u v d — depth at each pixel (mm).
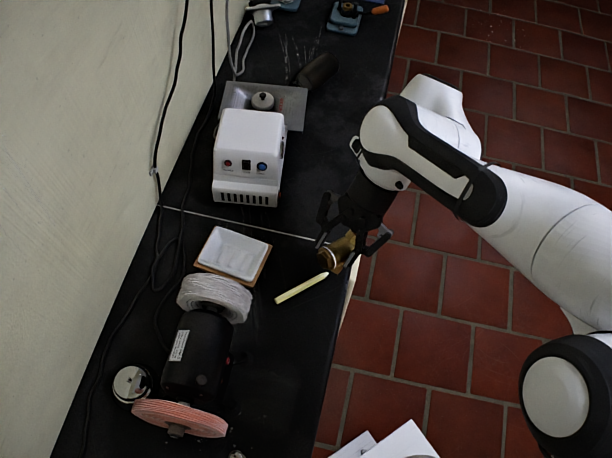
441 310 1892
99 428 870
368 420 1682
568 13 2853
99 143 792
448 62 2561
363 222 873
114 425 874
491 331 1860
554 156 2294
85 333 889
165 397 899
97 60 726
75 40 659
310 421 898
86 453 848
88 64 705
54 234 721
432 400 1725
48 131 650
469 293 1931
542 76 2559
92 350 933
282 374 936
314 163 1178
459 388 1750
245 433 881
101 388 904
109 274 939
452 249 2022
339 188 1147
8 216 607
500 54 2621
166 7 911
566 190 535
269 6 1346
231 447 869
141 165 974
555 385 421
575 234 488
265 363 945
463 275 1967
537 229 519
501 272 1983
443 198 587
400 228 2056
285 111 1130
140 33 838
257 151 1004
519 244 536
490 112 2405
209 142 1192
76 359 874
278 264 1046
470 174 560
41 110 624
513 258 552
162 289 1005
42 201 673
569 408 409
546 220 515
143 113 927
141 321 971
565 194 526
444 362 1793
